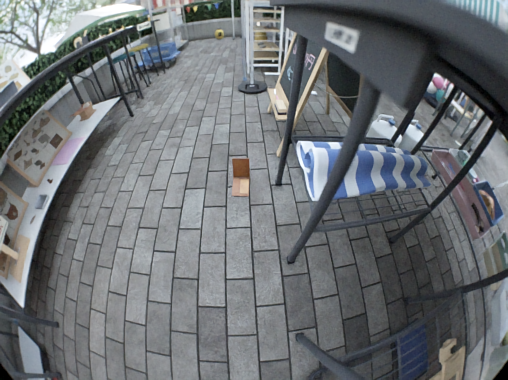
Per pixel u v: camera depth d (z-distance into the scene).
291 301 0.526
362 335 0.418
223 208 0.753
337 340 0.422
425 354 0.263
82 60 1.112
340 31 0.143
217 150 0.970
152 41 2.420
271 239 0.669
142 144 1.027
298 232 0.684
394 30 0.076
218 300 0.530
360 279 0.552
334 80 0.902
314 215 0.348
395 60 0.087
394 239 0.599
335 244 0.646
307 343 0.344
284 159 0.673
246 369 0.379
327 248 0.638
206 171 0.879
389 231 0.663
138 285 0.537
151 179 0.851
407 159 0.422
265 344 0.436
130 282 0.540
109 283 0.524
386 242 0.630
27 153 0.500
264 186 0.822
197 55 2.337
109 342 0.368
